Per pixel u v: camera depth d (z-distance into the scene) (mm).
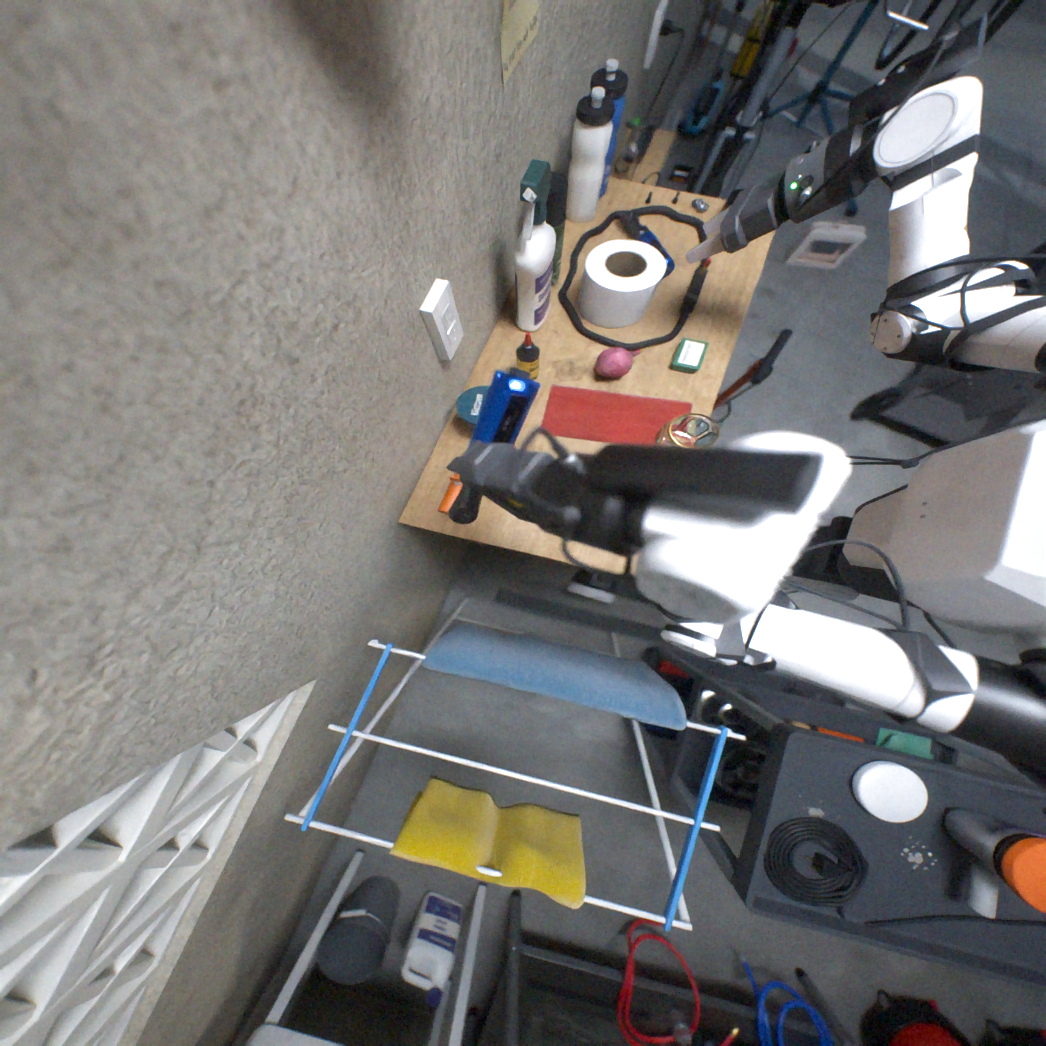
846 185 431
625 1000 1114
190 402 250
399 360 476
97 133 166
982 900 597
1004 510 290
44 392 182
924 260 448
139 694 304
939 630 335
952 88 336
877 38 2139
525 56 473
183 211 206
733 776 960
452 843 579
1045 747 237
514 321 759
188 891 554
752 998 1279
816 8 2182
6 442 177
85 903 362
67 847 325
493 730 1435
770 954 1303
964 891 649
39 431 186
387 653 611
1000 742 252
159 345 220
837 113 2031
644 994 1117
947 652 288
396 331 444
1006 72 2094
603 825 1376
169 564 283
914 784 660
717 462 143
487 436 320
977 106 379
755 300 1804
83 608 238
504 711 1448
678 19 1326
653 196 820
